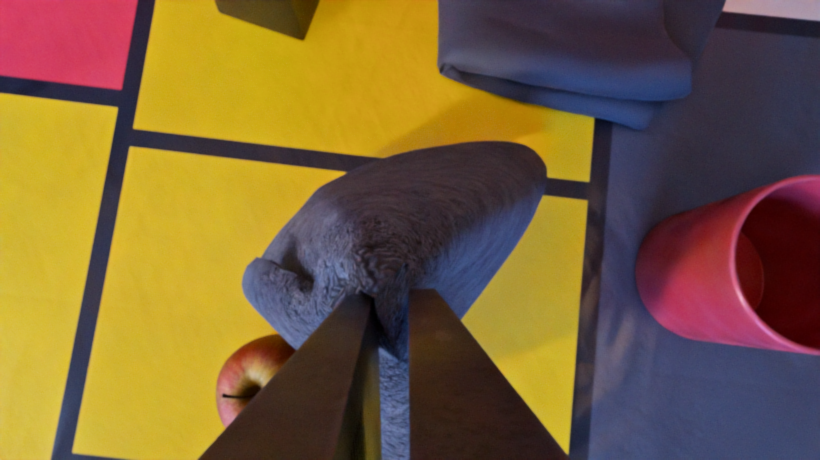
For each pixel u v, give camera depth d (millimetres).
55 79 351
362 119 349
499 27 325
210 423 326
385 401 159
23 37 355
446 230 162
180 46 354
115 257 338
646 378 330
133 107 349
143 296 335
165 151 346
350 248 127
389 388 153
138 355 330
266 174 344
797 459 324
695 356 331
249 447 62
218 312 334
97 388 328
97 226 340
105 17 356
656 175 345
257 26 356
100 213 341
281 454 60
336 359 87
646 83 314
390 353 126
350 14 357
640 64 313
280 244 208
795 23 357
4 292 335
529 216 282
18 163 345
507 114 349
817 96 351
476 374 77
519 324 333
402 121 348
